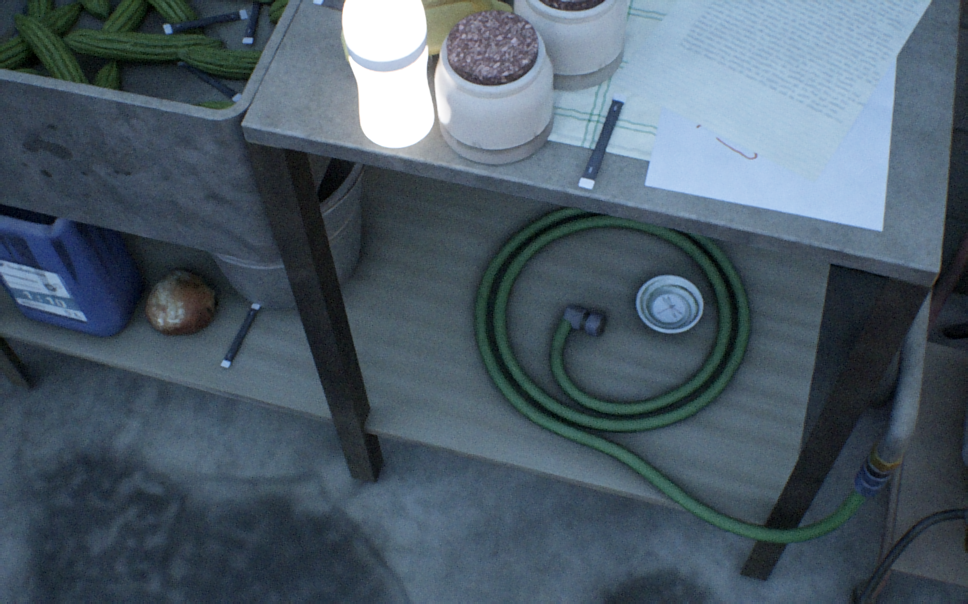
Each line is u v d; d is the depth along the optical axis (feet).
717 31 3.805
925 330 4.088
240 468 6.182
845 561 5.781
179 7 4.926
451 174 3.618
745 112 3.634
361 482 6.115
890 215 3.433
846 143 3.565
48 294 5.587
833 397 4.088
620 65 3.753
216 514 6.058
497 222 6.129
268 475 6.156
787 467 5.387
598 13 3.467
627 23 3.842
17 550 5.995
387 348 5.790
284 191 3.968
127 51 4.822
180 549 5.970
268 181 3.944
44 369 6.526
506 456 5.481
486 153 3.527
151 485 6.152
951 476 5.506
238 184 4.019
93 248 5.375
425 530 5.971
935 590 5.678
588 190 3.521
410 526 5.985
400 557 5.905
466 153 3.563
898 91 3.665
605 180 3.537
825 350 6.373
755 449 5.439
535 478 6.085
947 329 6.294
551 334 5.789
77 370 6.514
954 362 5.806
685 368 5.665
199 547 5.972
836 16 3.822
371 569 5.880
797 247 3.430
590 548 5.884
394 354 5.772
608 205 3.525
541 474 5.472
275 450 6.225
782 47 3.761
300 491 6.104
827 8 3.841
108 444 6.280
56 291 5.529
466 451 5.502
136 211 4.376
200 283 5.860
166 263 6.094
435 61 3.799
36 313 5.837
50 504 6.118
